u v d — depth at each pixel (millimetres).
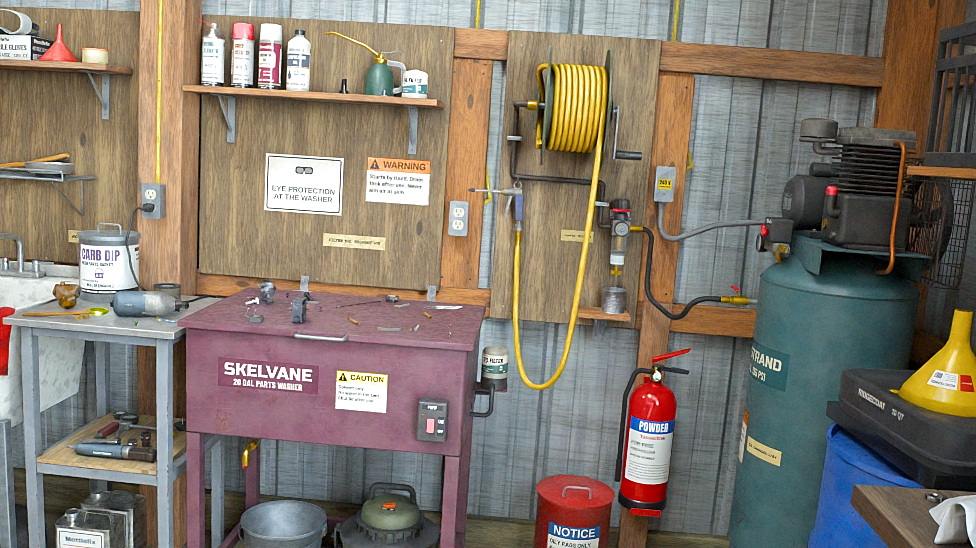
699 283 2609
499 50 2500
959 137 1546
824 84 2492
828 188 2003
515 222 2559
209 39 2437
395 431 2060
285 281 2652
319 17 2557
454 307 2446
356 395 2051
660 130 2507
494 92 2558
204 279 2668
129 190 2624
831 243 2088
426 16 2535
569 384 2685
